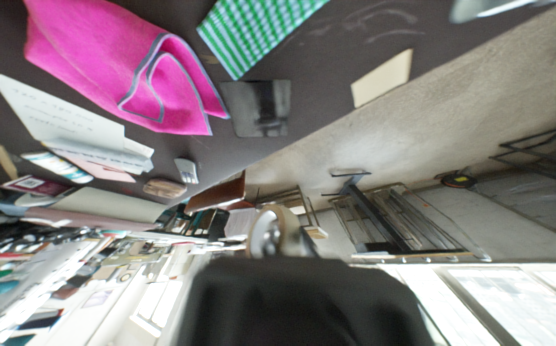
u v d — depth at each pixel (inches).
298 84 6.78
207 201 20.92
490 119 37.23
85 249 26.91
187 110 7.46
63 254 24.56
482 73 27.32
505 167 60.08
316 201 89.30
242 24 4.87
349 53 5.80
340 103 7.71
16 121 7.93
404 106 32.93
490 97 31.76
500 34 5.46
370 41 5.49
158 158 11.25
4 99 6.87
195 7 4.59
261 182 63.76
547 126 40.19
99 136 9.04
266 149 10.79
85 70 5.19
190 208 22.25
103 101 6.50
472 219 57.41
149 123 7.62
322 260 2.40
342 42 5.49
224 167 12.70
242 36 5.13
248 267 2.11
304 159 49.68
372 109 33.31
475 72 27.12
